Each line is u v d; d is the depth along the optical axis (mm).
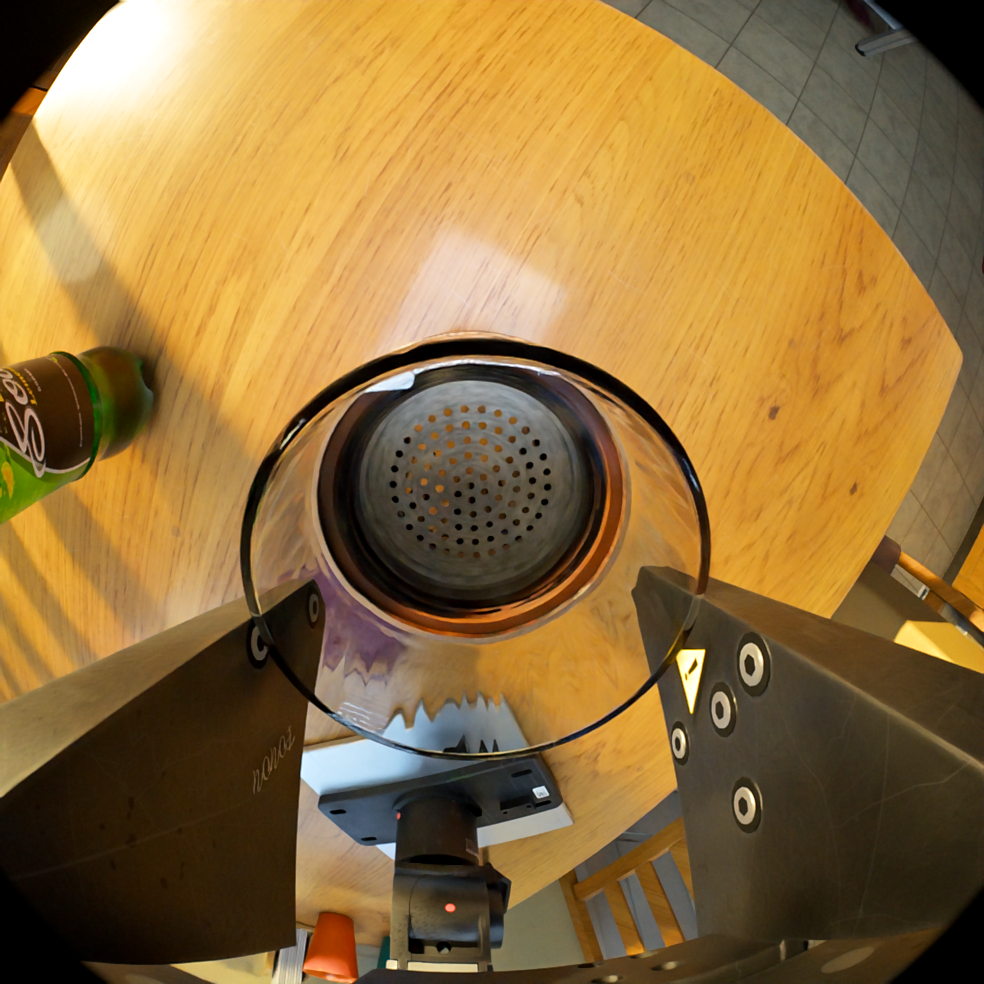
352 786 317
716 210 205
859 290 222
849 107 717
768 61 686
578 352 229
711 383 239
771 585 289
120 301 194
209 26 132
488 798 316
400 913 196
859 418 252
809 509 271
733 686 56
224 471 235
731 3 607
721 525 269
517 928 774
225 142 171
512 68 172
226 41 141
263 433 230
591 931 673
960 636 384
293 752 71
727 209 205
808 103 730
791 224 207
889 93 665
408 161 189
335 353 220
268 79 160
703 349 232
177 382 216
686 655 72
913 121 695
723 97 178
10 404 101
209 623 60
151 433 223
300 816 346
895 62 591
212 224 188
